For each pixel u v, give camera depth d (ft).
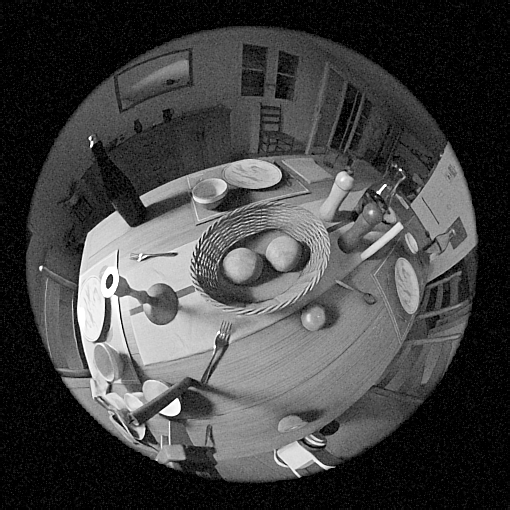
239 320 0.835
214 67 1.824
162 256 0.999
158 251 1.036
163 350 0.689
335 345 0.747
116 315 0.726
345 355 0.700
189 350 0.717
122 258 0.983
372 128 6.250
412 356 1.854
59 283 0.455
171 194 1.369
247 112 4.495
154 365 0.622
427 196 1.908
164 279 0.928
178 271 0.964
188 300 0.873
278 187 1.417
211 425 0.429
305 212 0.951
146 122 2.857
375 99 3.004
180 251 1.040
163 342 0.717
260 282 0.935
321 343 0.762
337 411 0.450
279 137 5.012
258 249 1.048
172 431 0.165
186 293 0.894
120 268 0.936
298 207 0.956
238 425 0.450
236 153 6.429
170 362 0.658
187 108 3.289
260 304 0.784
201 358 0.703
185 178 1.489
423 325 2.379
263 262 1.002
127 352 0.606
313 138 6.142
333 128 6.084
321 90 3.140
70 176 1.669
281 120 5.348
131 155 2.870
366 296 0.895
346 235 1.006
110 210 3.853
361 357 0.671
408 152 7.424
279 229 1.121
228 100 3.639
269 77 2.812
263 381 0.647
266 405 0.551
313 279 0.743
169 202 1.306
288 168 1.677
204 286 0.735
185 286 0.917
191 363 0.677
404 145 7.167
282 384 0.634
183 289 0.906
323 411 0.477
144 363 0.609
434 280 3.407
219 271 0.959
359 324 0.805
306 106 4.639
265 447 0.307
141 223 1.174
